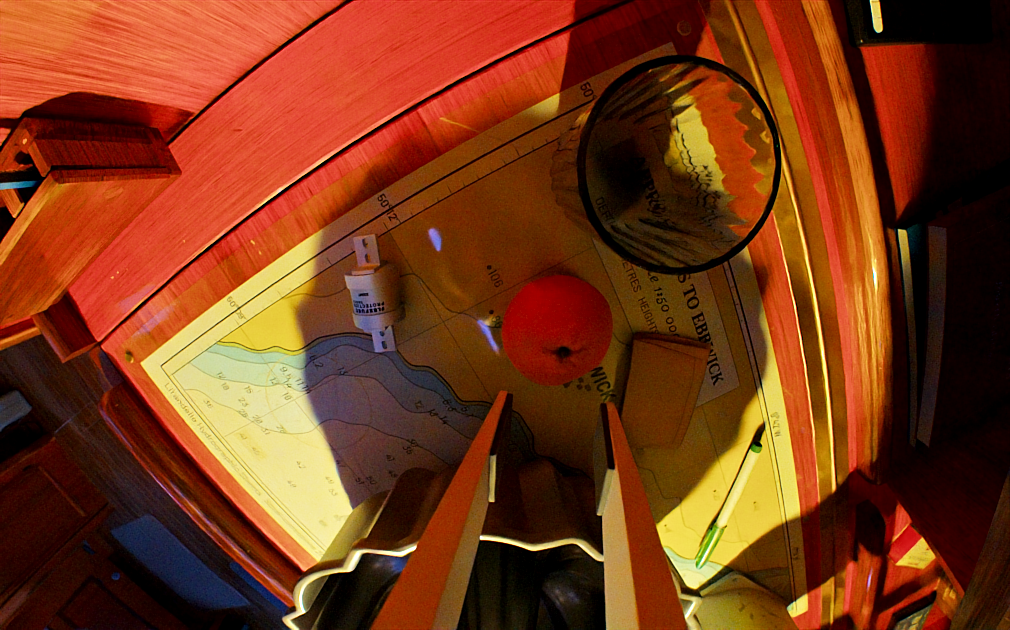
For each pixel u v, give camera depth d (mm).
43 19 77
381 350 218
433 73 183
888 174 194
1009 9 147
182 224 209
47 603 1196
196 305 228
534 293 189
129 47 113
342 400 252
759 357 240
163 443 261
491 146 196
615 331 233
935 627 411
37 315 204
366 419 257
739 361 241
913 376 242
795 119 186
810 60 161
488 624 211
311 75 181
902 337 235
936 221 190
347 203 207
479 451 98
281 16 155
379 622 53
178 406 257
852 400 254
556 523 175
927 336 222
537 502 194
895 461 279
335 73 181
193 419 261
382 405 253
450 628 68
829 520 302
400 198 206
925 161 190
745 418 257
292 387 249
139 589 1633
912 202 200
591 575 300
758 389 249
